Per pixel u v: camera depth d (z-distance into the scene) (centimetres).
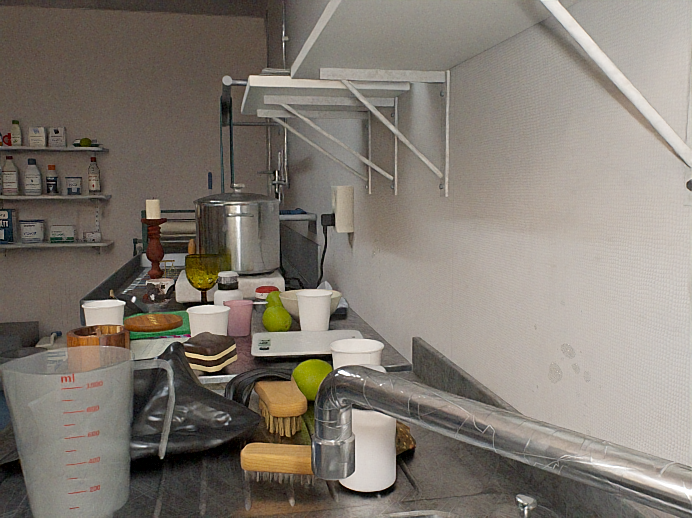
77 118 436.3
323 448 35.0
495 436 29.5
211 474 72.6
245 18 449.9
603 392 57.5
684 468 26.0
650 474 26.1
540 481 66.2
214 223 171.6
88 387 59.8
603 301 57.1
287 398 82.6
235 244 171.4
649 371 51.2
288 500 66.5
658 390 50.3
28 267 440.4
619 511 53.0
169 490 68.9
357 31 69.4
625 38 53.2
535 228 69.1
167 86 444.9
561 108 63.3
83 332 113.6
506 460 74.1
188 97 448.3
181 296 169.3
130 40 437.4
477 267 85.0
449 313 96.0
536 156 68.5
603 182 56.7
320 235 219.0
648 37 50.4
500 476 70.3
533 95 68.8
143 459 76.8
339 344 96.4
